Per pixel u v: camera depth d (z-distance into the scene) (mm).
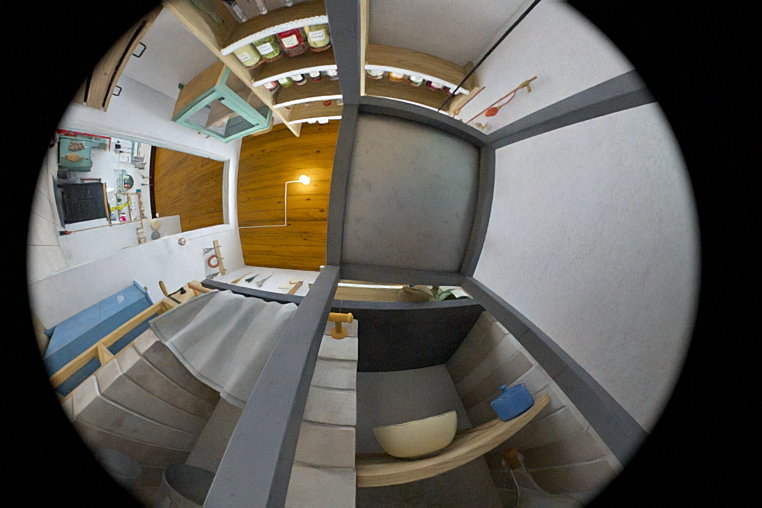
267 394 51
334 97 506
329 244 266
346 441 91
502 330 294
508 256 386
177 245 551
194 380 152
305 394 72
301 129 989
